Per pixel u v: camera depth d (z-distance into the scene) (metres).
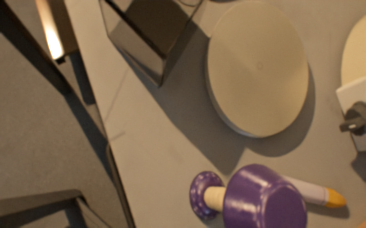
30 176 1.086
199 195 0.283
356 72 0.311
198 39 0.323
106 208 1.121
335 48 0.356
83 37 0.299
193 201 0.286
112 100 0.295
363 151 0.344
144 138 0.296
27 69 1.136
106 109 0.293
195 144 0.306
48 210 0.728
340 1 0.367
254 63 0.312
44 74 0.909
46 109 1.129
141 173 0.291
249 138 0.318
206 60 0.310
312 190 0.307
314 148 0.332
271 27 0.323
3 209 0.495
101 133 1.156
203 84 0.317
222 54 0.307
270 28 0.322
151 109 0.302
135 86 0.302
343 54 0.339
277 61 0.318
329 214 0.324
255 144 0.319
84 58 0.296
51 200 0.739
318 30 0.355
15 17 0.663
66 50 0.959
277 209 0.139
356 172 0.338
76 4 0.302
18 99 1.115
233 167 0.310
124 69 0.302
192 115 0.309
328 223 0.322
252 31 0.317
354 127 0.286
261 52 0.316
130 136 0.294
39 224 1.069
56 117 1.132
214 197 0.241
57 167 1.108
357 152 0.342
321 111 0.340
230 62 0.307
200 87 0.315
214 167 0.306
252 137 0.317
